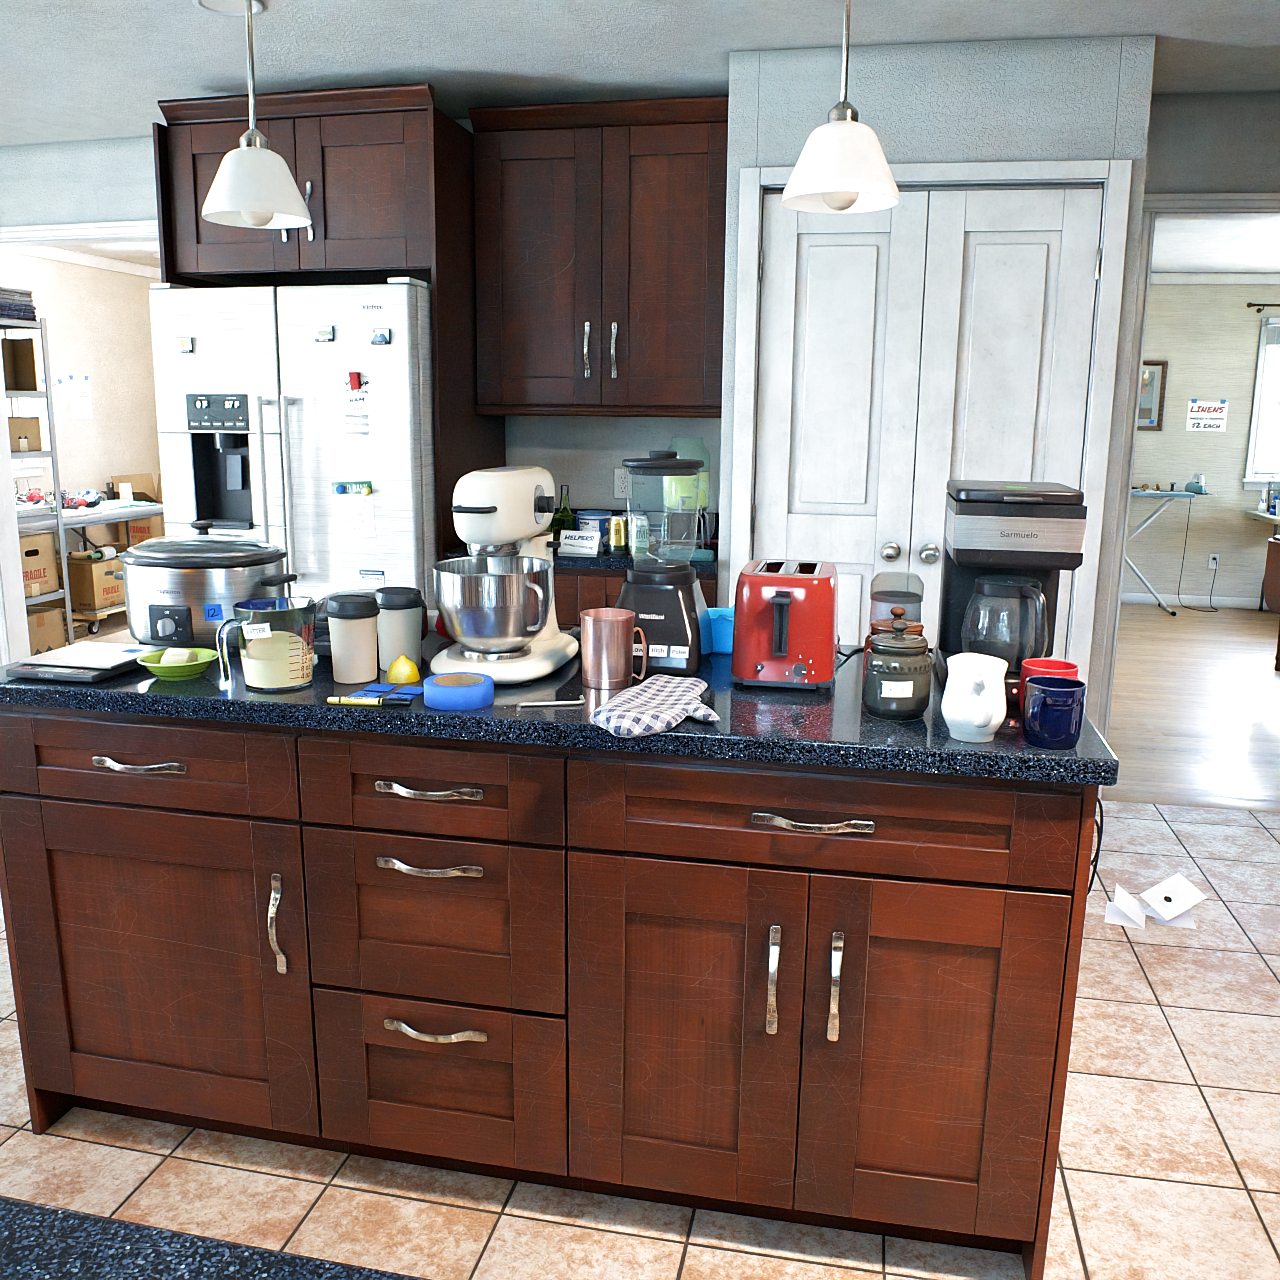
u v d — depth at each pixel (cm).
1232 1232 184.5
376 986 183.3
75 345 742.4
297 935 184.5
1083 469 323.0
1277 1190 194.7
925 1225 171.6
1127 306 312.1
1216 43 302.0
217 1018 192.4
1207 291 777.5
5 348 502.0
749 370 335.3
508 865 173.9
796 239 327.0
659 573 197.1
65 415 737.0
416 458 344.8
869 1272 176.3
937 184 316.7
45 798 190.8
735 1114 175.4
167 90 361.1
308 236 353.7
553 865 172.2
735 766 165.3
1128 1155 204.8
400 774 174.6
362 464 346.0
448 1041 179.5
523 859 173.1
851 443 335.7
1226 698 547.7
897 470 334.2
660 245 362.4
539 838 171.8
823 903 164.5
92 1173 196.1
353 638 184.5
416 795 172.2
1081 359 317.5
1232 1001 260.0
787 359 334.4
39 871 193.1
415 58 328.8
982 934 160.5
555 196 366.1
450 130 349.0
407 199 345.7
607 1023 175.8
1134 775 427.3
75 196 435.0
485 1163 197.6
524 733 166.1
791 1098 171.9
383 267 351.8
